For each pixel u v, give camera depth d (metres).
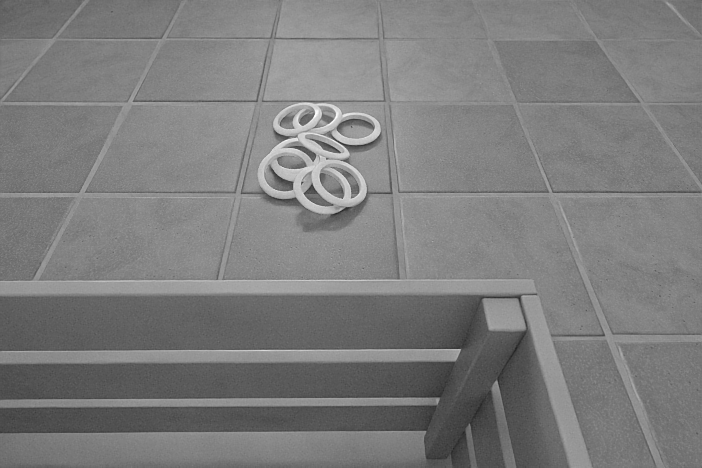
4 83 0.755
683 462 0.389
